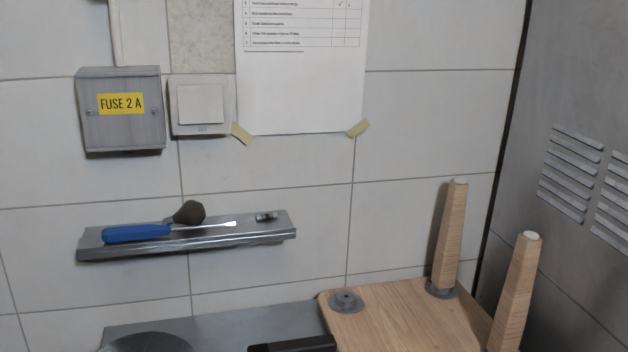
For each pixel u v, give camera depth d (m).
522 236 0.698
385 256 0.976
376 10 0.772
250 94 0.766
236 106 0.775
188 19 0.705
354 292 0.945
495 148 0.940
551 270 0.814
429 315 0.891
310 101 0.796
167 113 0.751
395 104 0.847
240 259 0.890
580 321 0.753
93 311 0.854
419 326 0.862
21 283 0.798
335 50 0.773
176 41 0.713
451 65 0.845
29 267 0.790
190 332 0.861
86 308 0.848
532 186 0.848
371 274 0.985
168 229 0.753
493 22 0.833
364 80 0.814
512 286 0.720
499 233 0.950
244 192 0.838
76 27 0.670
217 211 0.839
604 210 0.691
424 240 0.986
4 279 0.787
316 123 0.814
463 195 0.869
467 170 0.944
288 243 0.904
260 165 0.826
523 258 0.695
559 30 0.753
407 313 0.893
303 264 0.932
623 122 0.649
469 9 0.812
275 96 0.777
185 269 0.869
